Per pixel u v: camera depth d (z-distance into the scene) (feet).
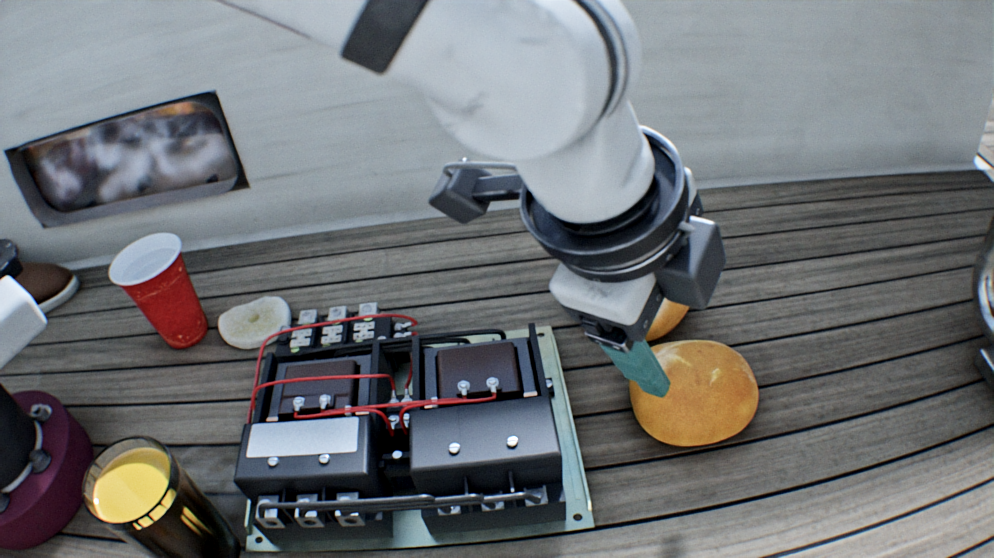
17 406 1.374
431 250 2.182
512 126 0.606
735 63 2.069
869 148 2.332
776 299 1.807
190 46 1.890
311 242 2.305
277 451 1.273
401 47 0.548
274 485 1.234
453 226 2.284
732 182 2.378
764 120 2.236
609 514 1.321
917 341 1.571
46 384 1.811
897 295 1.737
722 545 1.209
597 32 0.562
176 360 1.863
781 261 1.944
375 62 0.565
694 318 1.785
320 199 2.373
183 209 2.346
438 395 1.438
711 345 1.457
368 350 1.617
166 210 2.341
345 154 2.249
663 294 0.940
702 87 2.136
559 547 1.269
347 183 2.334
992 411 1.308
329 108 2.116
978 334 1.540
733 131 2.268
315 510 1.155
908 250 1.903
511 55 0.545
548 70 0.548
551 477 1.272
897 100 2.165
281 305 1.971
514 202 2.404
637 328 0.892
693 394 1.360
